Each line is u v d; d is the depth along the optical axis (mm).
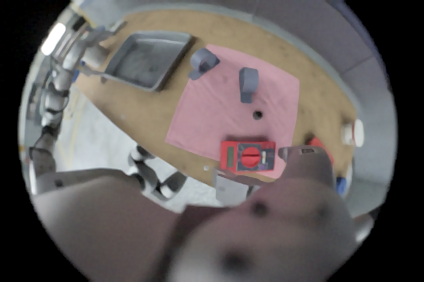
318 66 248
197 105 253
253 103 248
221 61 260
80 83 298
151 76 264
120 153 1166
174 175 513
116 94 272
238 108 249
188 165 247
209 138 247
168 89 262
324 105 239
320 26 125
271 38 263
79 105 1294
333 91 239
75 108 1302
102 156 1180
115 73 275
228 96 252
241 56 259
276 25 230
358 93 171
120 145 1173
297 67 251
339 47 127
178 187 466
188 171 246
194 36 273
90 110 1253
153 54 270
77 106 1299
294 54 255
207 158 246
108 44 303
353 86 177
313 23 134
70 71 110
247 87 207
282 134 240
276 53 257
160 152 252
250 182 75
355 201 478
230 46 264
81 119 1261
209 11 288
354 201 495
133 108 264
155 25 290
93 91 283
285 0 123
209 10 285
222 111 250
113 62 258
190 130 250
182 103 257
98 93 279
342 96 235
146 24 295
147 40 279
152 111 260
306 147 67
